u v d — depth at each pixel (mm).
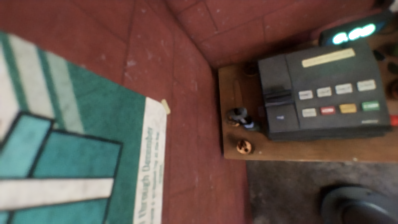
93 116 275
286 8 608
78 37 275
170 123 489
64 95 240
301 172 1341
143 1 462
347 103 527
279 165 1439
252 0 577
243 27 700
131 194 320
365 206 1005
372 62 498
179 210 460
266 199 1422
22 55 205
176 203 453
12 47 197
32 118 204
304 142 682
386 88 592
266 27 700
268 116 651
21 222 181
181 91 587
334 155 619
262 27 700
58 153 222
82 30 283
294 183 1346
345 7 603
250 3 588
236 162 1222
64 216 217
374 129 512
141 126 375
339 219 1089
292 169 1380
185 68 651
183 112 576
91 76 283
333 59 556
